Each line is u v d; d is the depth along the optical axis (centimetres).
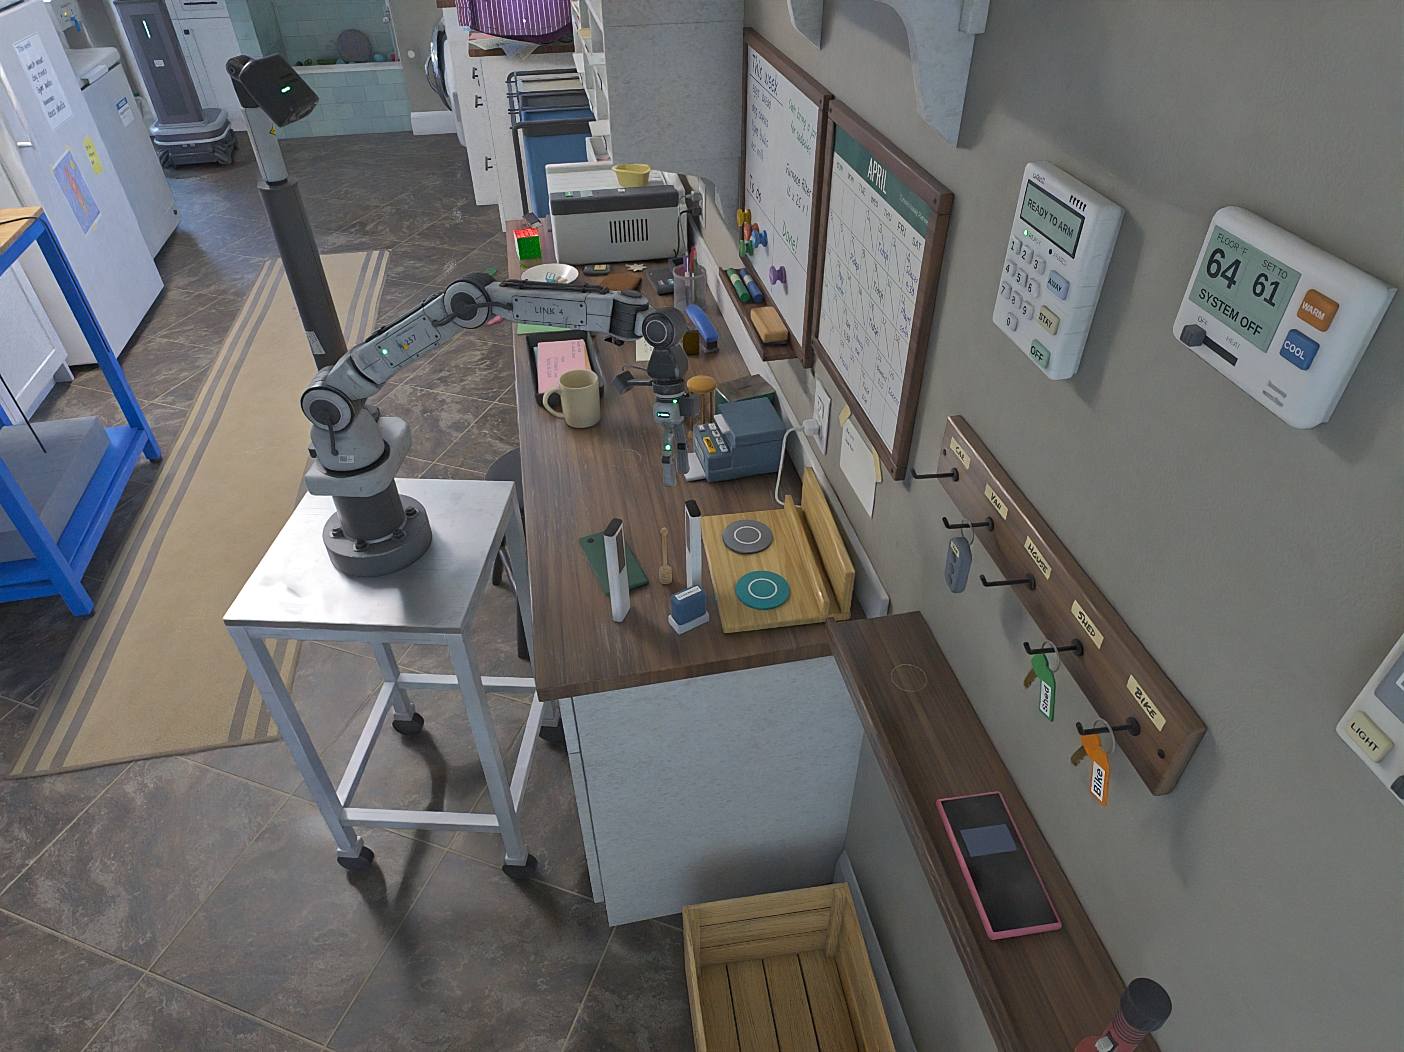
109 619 242.4
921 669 109.9
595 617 136.7
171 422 320.3
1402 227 45.6
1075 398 76.4
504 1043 159.3
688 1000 164.9
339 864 186.4
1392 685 46.7
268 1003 164.9
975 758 99.6
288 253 125.2
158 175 443.7
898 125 104.8
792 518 148.2
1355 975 54.9
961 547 91.4
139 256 379.9
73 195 331.6
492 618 242.4
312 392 127.0
